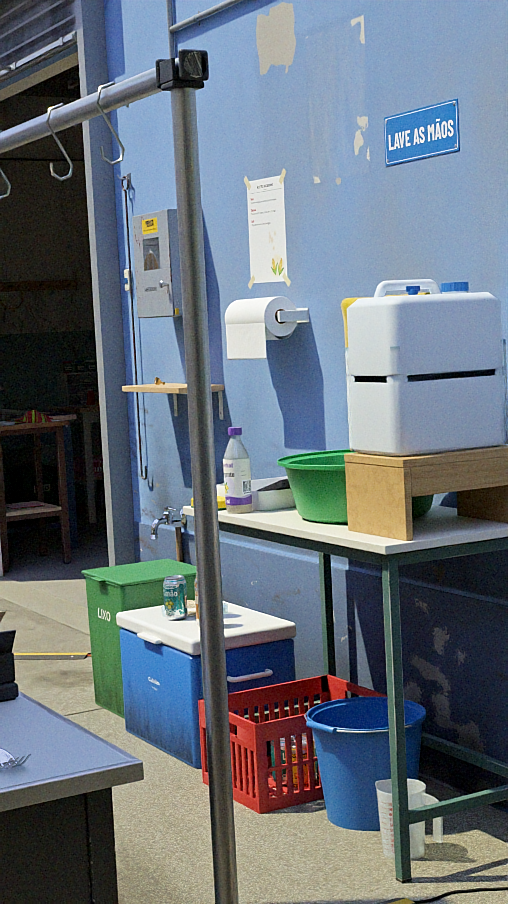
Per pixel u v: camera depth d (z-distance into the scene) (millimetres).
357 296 3736
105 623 4393
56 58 5542
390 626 2933
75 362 9155
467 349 3016
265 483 3786
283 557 4179
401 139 3504
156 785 3699
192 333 1432
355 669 3889
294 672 3941
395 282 3022
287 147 3976
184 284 1431
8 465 9116
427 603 3568
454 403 3007
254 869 3097
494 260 3239
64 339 9260
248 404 4299
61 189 9197
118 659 4332
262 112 4078
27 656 5229
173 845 3265
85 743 1499
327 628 3876
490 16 3179
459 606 3454
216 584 1456
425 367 2965
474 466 3004
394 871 3047
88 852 1437
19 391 9127
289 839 3265
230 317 4081
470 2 3235
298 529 3184
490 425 3057
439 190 3393
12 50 5541
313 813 3429
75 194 9246
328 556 3866
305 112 3879
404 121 3487
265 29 4024
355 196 3704
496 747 3376
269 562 4255
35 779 1387
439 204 3398
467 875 3006
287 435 4113
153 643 3987
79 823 1429
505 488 3104
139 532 5059
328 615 3876
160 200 4699
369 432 3027
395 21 3488
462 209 3323
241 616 4046
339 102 3731
